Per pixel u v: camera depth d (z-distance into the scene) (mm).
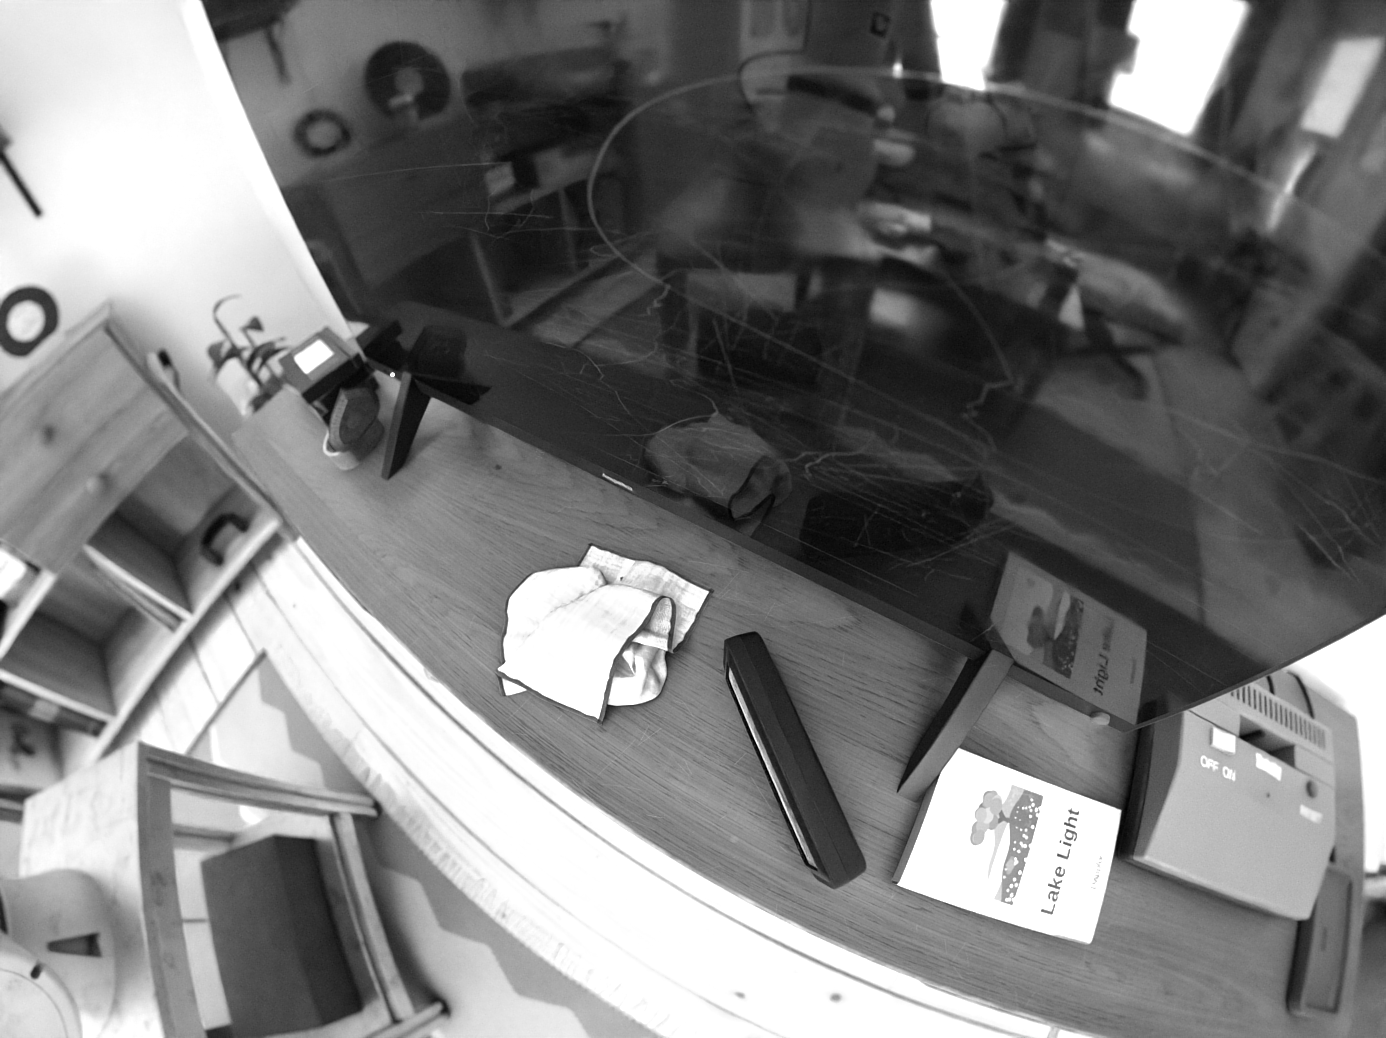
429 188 222
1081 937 205
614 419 312
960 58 81
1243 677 154
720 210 161
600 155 163
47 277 416
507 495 469
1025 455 167
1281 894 159
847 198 133
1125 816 263
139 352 654
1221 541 128
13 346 362
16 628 406
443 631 382
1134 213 85
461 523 449
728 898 674
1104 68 62
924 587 266
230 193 745
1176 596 159
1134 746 295
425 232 257
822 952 609
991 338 142
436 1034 490
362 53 152
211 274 812
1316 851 159
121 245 554
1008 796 275
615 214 185
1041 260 112
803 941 623
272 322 1051
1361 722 262
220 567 945
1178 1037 143
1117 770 287
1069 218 98
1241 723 246
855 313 167
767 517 302
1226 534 125
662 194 166
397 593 403
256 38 157
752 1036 525
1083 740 306
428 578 413
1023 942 224
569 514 452
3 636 381
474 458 502
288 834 563
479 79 150
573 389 311
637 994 572
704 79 120
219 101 561
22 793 394
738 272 180
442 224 243
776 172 138
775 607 393
